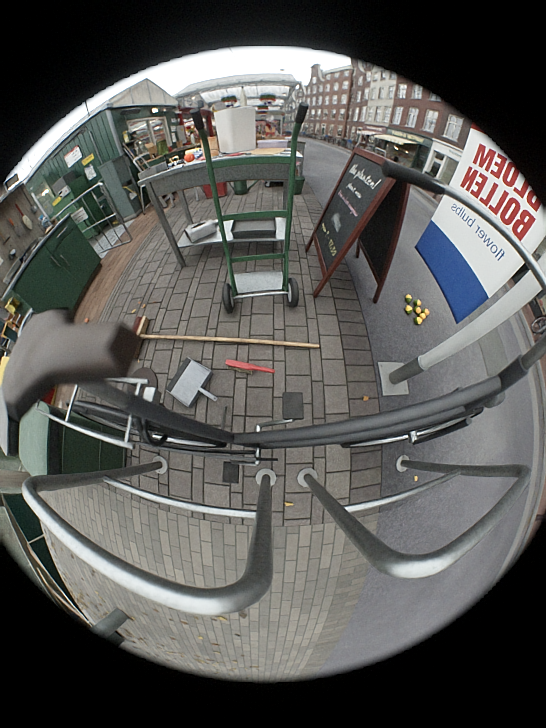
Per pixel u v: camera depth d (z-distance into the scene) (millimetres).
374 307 1225
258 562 191
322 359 1092
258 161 452
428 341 1125
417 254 1548
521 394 856
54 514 110
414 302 1228
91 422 640
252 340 1101
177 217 1836
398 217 583
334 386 1028
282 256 977
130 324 1220
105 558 99
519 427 719
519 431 701
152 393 369
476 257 324
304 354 1099
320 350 1113
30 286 638
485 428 828
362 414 965
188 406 956
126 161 1165
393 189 510
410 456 851
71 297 1201
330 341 1127
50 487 200
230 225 1319
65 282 1070
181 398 1013
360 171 580
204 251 1480
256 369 1000
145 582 92
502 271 220
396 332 1150
